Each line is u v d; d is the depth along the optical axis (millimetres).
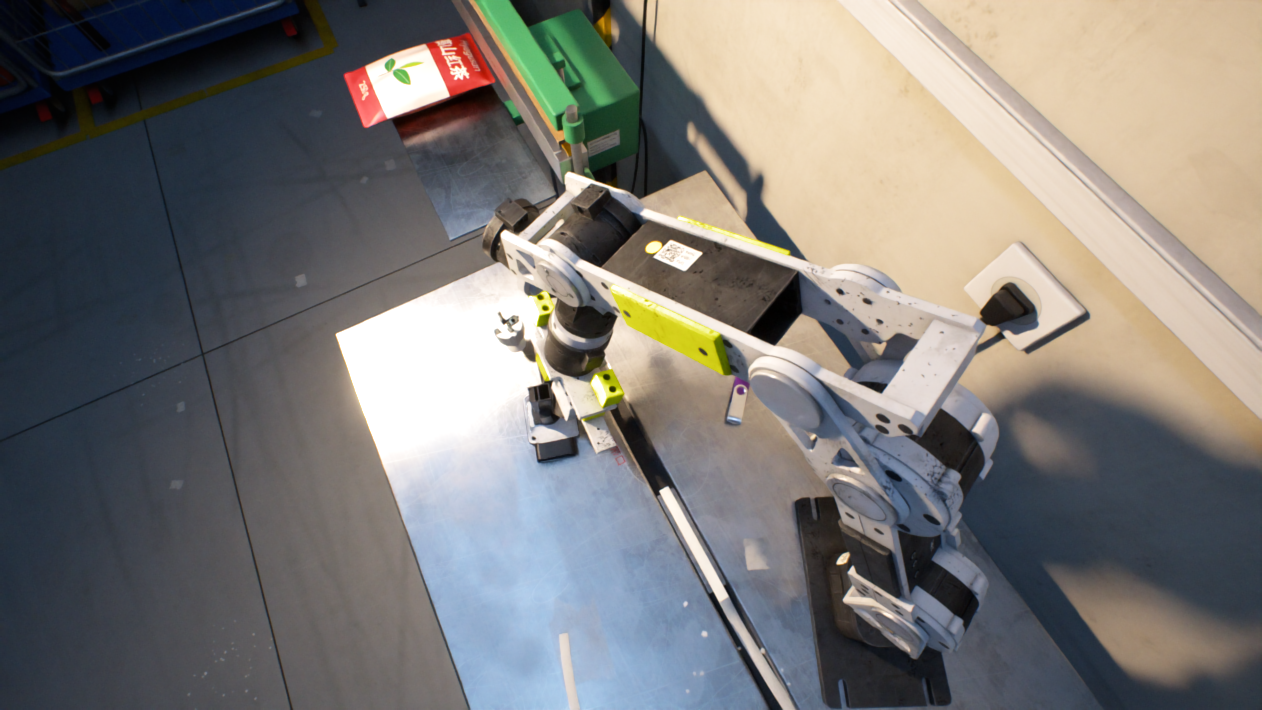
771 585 608
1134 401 473
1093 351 486
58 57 1792
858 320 300
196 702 1233
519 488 652
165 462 1442
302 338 1572
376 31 2048
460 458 667
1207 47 333
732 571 614
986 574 609
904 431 242
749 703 566
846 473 300
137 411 1496
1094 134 409
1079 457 549
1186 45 341
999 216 511
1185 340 397
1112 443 509
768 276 307
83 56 1719
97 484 1422
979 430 282
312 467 1431
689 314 307
